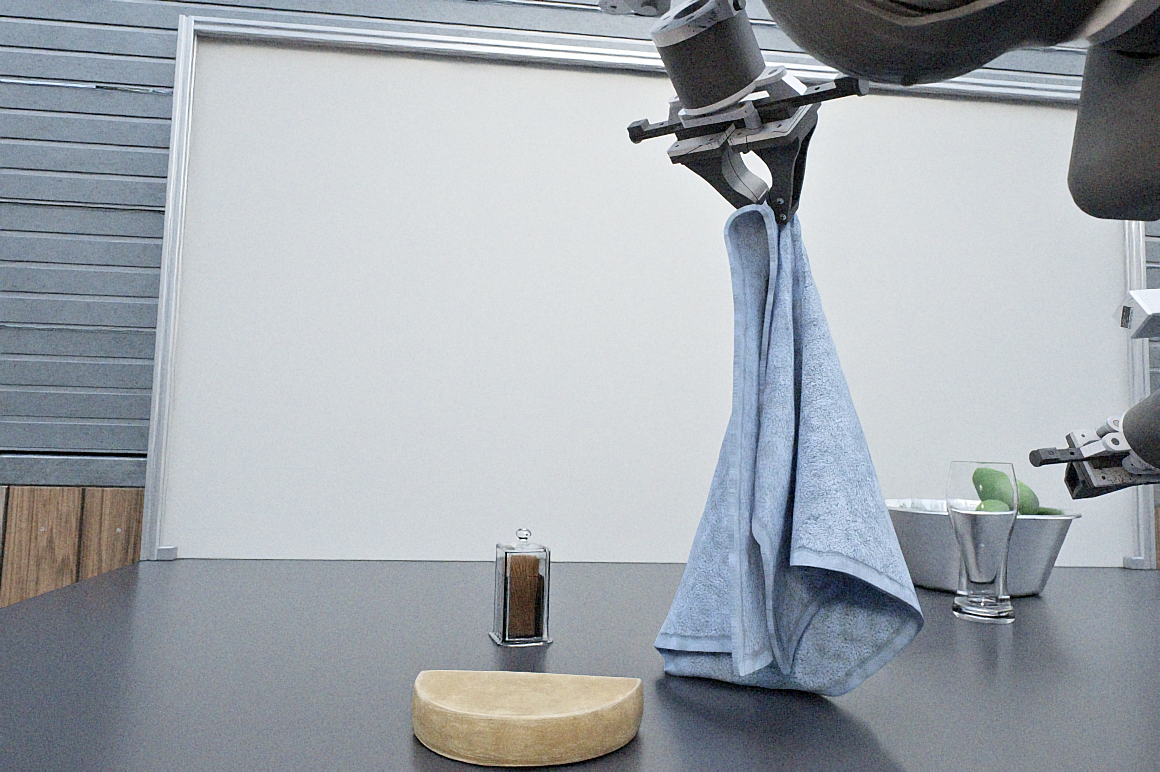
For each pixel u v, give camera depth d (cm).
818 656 52.0
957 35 22.7
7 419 111.4
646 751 42.1
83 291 112.7
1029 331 116.9
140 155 114.3
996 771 40.7
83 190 113.0
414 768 39.2
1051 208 118.9
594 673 56.0
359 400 105.4
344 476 104.4
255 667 55.3
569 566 103.2
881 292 114.8
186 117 104.0
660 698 50.9
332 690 50.8
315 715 46.2
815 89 44.3
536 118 111.2
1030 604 85.6
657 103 113.4
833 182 115.4
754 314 48.8
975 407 115.0
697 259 112.2
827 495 45.9
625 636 66.9
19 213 112.6
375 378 105.9
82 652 57.9
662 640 56.6
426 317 107.3
